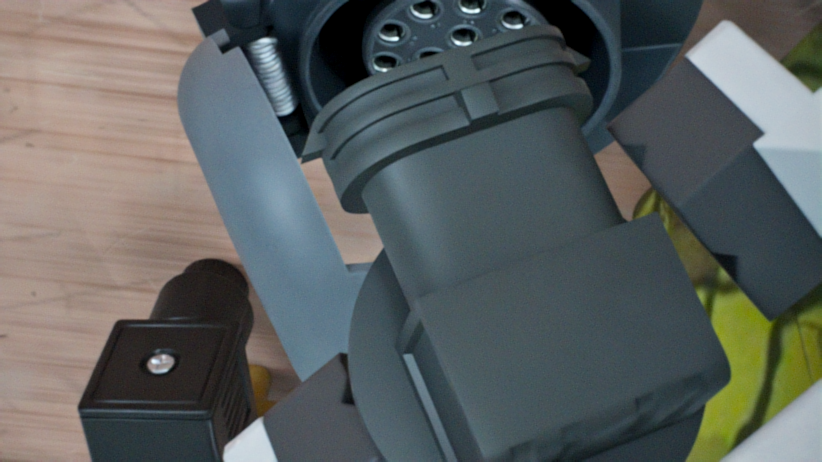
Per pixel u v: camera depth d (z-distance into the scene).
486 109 0.132
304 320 0.210
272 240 0.206
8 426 0.432
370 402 0.136
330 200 0.345
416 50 0.245
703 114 0.137
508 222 0.132
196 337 0.335
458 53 0.134
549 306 0.128
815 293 0.245
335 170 0.135
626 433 0.135
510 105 0.133
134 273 0.371
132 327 0.340
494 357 0.126
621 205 0.344
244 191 0.207
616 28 0.239
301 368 0.220
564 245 0.130
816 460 0.099
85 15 0.301
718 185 0.133
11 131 0.330
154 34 0.304
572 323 0.128
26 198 0.348
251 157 0.206
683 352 0.129
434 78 0.134
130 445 0.323
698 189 0.133
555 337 0.127
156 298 0.379
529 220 0.132
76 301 0.381
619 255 0.131
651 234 0.132
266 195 0.205
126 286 0.375
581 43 0.262
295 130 0.260
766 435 0.103
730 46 0.140
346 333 0.210
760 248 0.138
